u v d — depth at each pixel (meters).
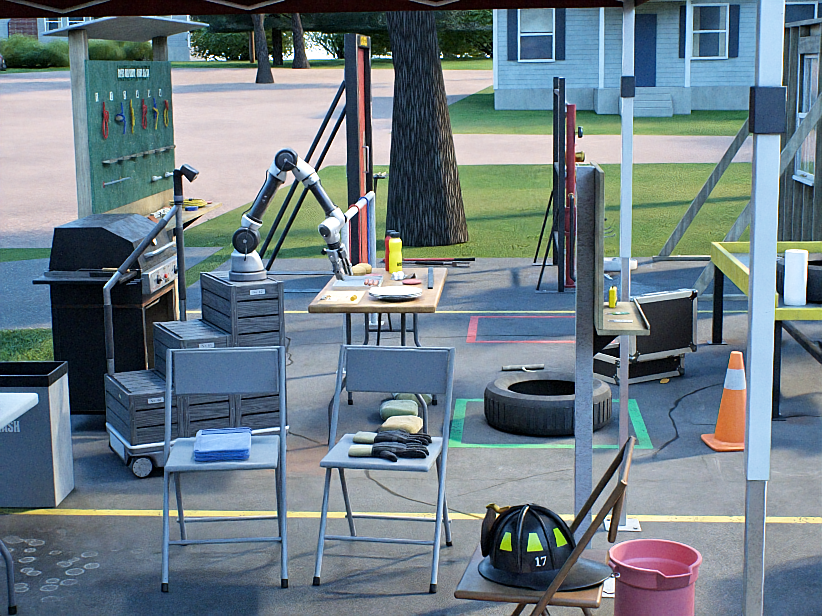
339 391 5.180
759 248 2.372
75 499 5.968
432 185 14.247
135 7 5.340
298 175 6.375
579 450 4.822
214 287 6.534
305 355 8.912
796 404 7.436
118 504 5.889
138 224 7.290
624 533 5.426
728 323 9.790
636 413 7.293
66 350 7.001
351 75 11.122
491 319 10.087
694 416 7.215
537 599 3.597
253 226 6.401
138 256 6.555
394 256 7.392
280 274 12.461
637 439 6.788
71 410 7.056
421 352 5.177
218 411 6.358
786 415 7.207
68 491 6.048
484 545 3.805
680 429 6.962
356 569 5.080
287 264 13.118
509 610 4.674
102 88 8.315
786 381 7.977
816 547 5.237
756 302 2.388
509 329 9.691
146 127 9.311
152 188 9.463
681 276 11.999
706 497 5.862
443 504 5.172
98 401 7.035
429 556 5.204
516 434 6.915
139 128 9.136
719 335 9.068
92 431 7.099
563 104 10.967
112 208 8.519
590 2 5.201
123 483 6.190
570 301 10.808
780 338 7.059
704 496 5.876
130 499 5.956
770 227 2.364
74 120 8.089
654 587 4.329
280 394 5.168
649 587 4.335
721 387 7.854
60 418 5.937
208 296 6.639
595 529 3.504
